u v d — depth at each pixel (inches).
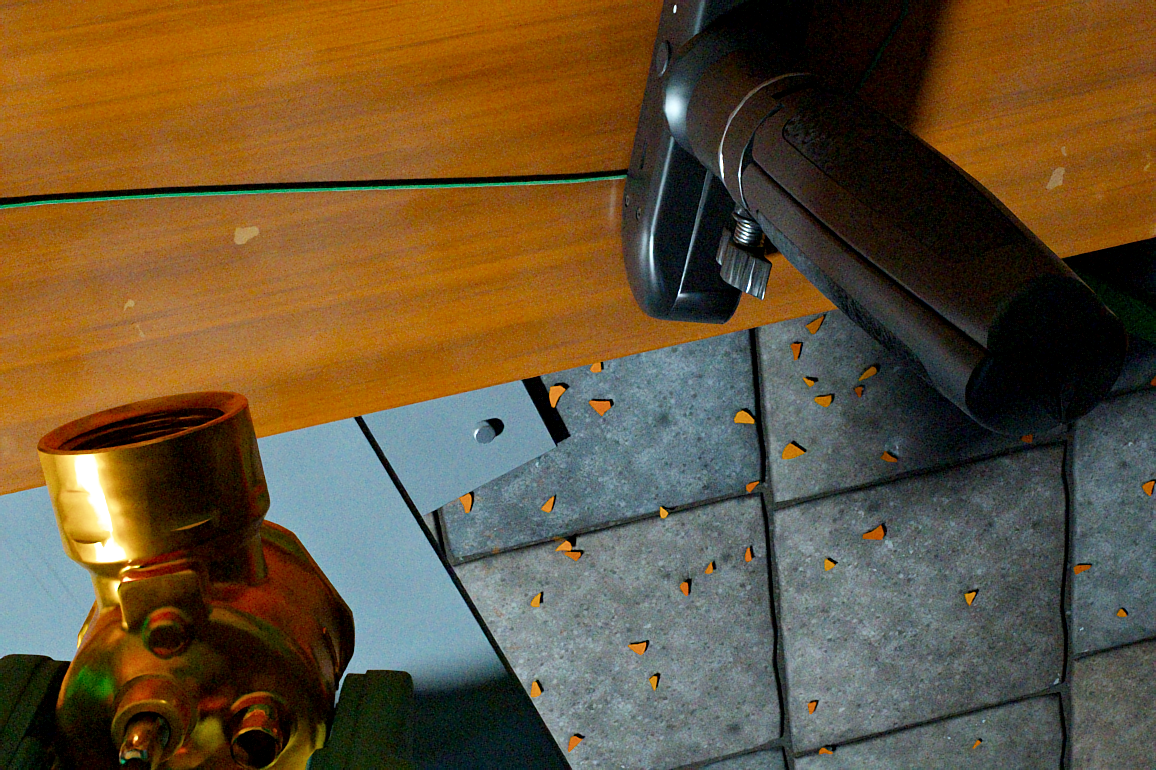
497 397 53.85
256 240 18.78
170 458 9.58
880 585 62.13
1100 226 21.49
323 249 19.02
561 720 61.27
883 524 60.87
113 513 9.60
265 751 9.55
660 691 61.82
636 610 59.87
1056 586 64.23
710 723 63.10
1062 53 20.23
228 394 10.45
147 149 18.03
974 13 19.71
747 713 63.33
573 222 19.63
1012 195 20.96
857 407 58.23
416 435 53.74
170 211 18.39
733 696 62.79
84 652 9.72
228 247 18.73
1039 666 65.89
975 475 60.87
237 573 10.04
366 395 19.99
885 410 58.58
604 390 55.39
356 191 18.80
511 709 28.80
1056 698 66.98
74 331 18.74
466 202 19.19
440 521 56.38
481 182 19.07
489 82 18.62
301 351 19.52
